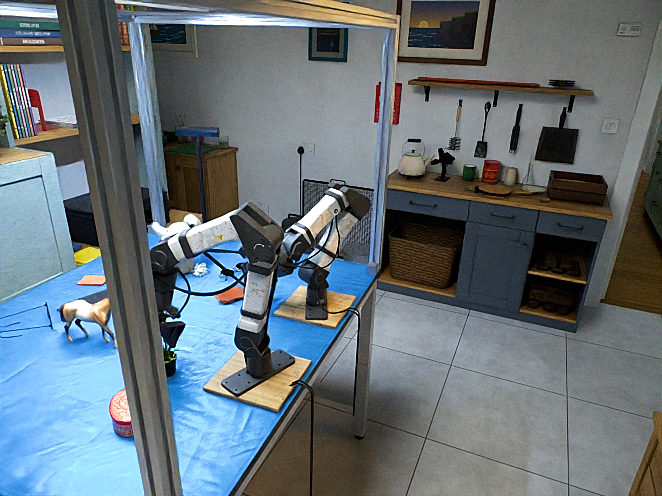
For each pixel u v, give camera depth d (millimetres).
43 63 2164
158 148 2557
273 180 4060
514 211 2915
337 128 3665
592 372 2701
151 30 3991
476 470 2059
